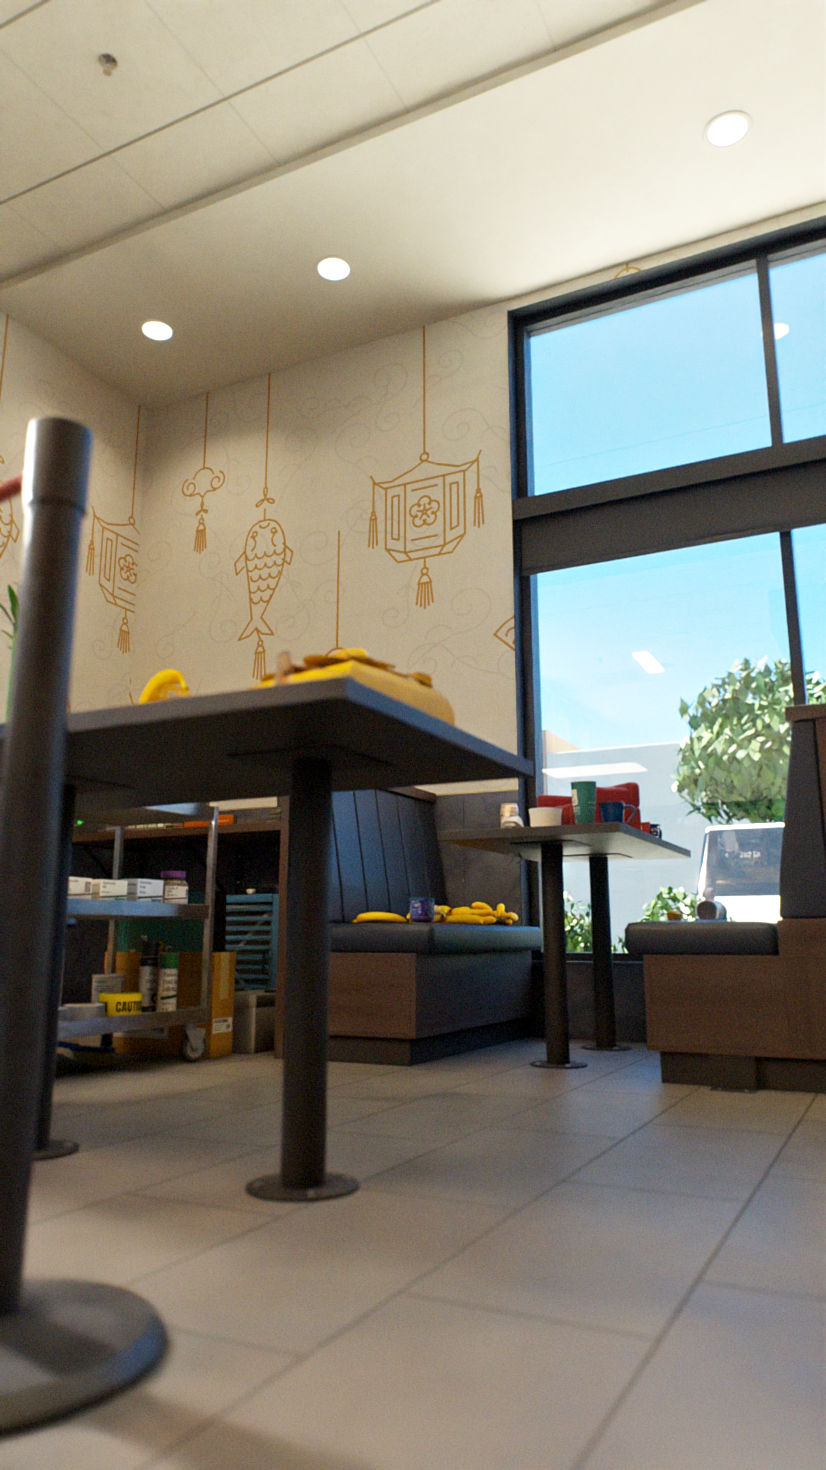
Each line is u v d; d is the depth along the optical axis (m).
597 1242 1.344
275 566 5.297
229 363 5.493
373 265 4.695
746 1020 2.746
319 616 5.100
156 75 3.726
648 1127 2.164
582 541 4.563
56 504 1.133
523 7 3.455
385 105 3.858
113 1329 0.969
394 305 4.991
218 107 3.868
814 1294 1.149
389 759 1.798
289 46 3.605
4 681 4.818
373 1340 1.016
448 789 4.574
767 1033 2.715
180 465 5.765
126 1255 1.290
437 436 4.984
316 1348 0.996
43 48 3.616
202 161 4.135
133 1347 0.940
